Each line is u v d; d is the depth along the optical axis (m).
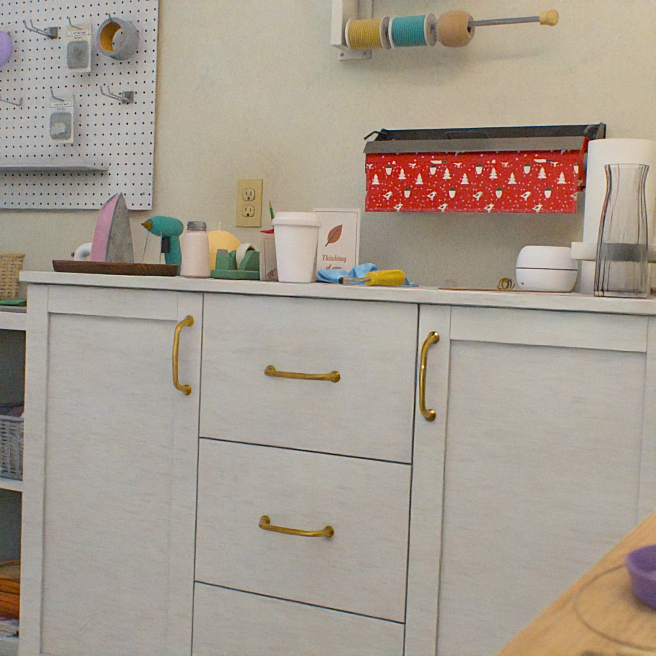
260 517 1.935
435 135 2.369
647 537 0.740
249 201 2.593
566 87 2.237
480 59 2.321
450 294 1.741
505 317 1.712
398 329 1.798
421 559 1.792
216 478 1.976
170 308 2.011
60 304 2.134
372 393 1.824
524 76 2.277
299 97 2.528
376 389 1.820
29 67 2.877
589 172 1.969
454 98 2.351
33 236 2.918
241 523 1.954
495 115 2.309
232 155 2.618
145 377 2.053
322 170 2.506
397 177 2.274
